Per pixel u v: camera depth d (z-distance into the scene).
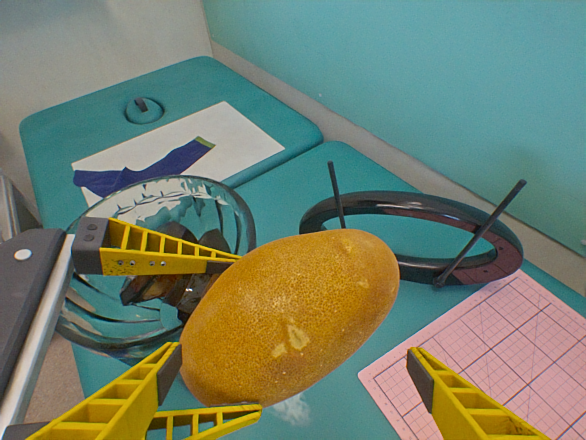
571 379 0.396
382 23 0.628
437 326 0.453
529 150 0.519
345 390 0.413
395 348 0.439
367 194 0.423
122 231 0.173
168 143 0.815
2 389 0.110
